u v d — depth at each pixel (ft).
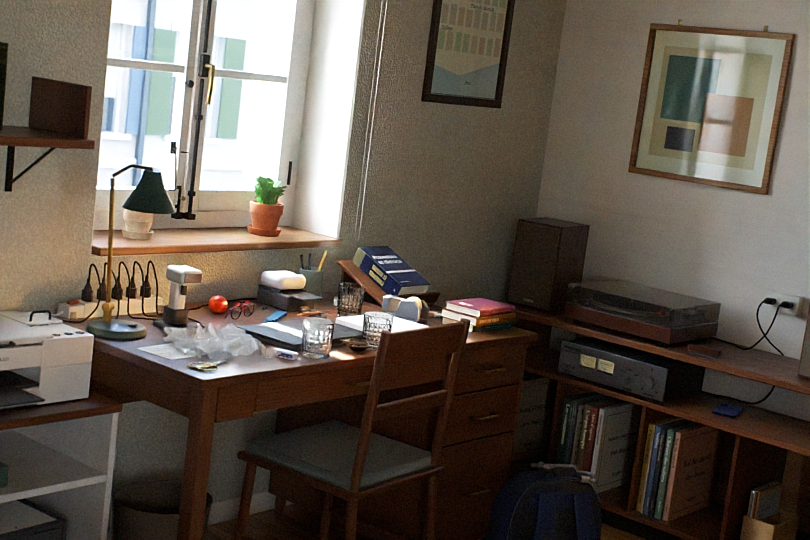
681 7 15.780
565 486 12.089
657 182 16.065
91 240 11.822
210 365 10.331
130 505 11.745
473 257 16.352
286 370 10.633
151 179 10.810
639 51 16.168
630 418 15.676
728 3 15.385
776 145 15.057
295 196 14.745
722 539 14.173
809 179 14.818
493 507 12.202
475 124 15.861
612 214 16.494
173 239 12.789
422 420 12.616
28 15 10.909
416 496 12.700
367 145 14.430
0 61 10.226
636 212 16.269
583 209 16.771
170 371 10.191
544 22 16.555
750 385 15.365
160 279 12.525
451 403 11.687
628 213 16.344
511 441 13.553
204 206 13.686
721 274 15.553
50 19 11.075
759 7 15.139
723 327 15.561
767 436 13.762
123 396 12.133
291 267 13.873
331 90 14.323
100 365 10.985
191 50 13.164
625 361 14.864
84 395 10.417
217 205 13.823
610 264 16.538
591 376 15.166
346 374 11.312
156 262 12.447
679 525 14.628
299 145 14.646
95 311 11.633
